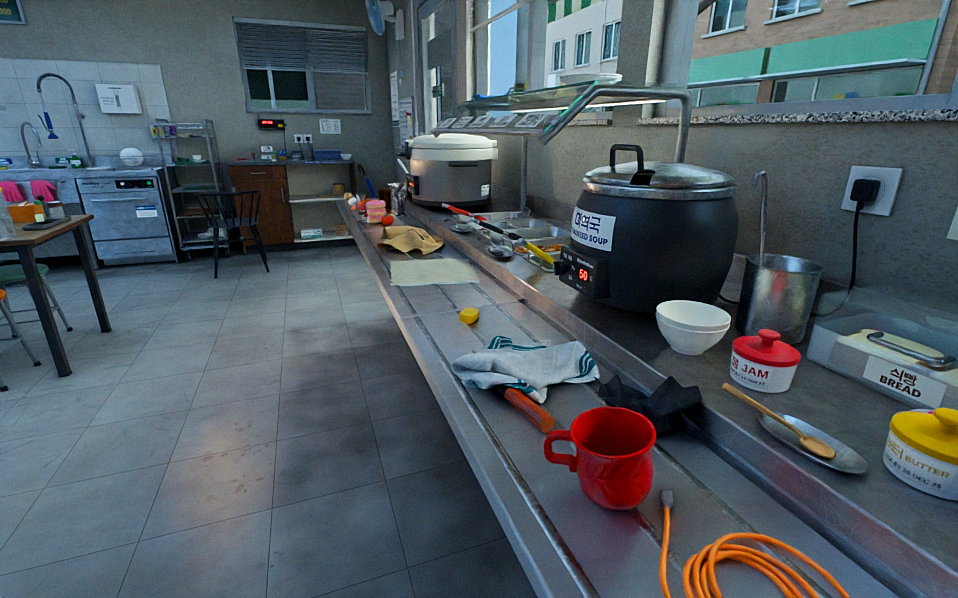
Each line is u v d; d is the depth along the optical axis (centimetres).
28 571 140.3
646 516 54.1
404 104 464.8
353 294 375.5
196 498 168.1
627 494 52.0
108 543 149.8
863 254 93.8
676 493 57.6
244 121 493.1
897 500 49.6
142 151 469.5
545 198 215.7
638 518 53.5
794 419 61.8
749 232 117.6
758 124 112.0
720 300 107.6
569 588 45.6
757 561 47.6
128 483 175.1
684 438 67.8
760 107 116.7
